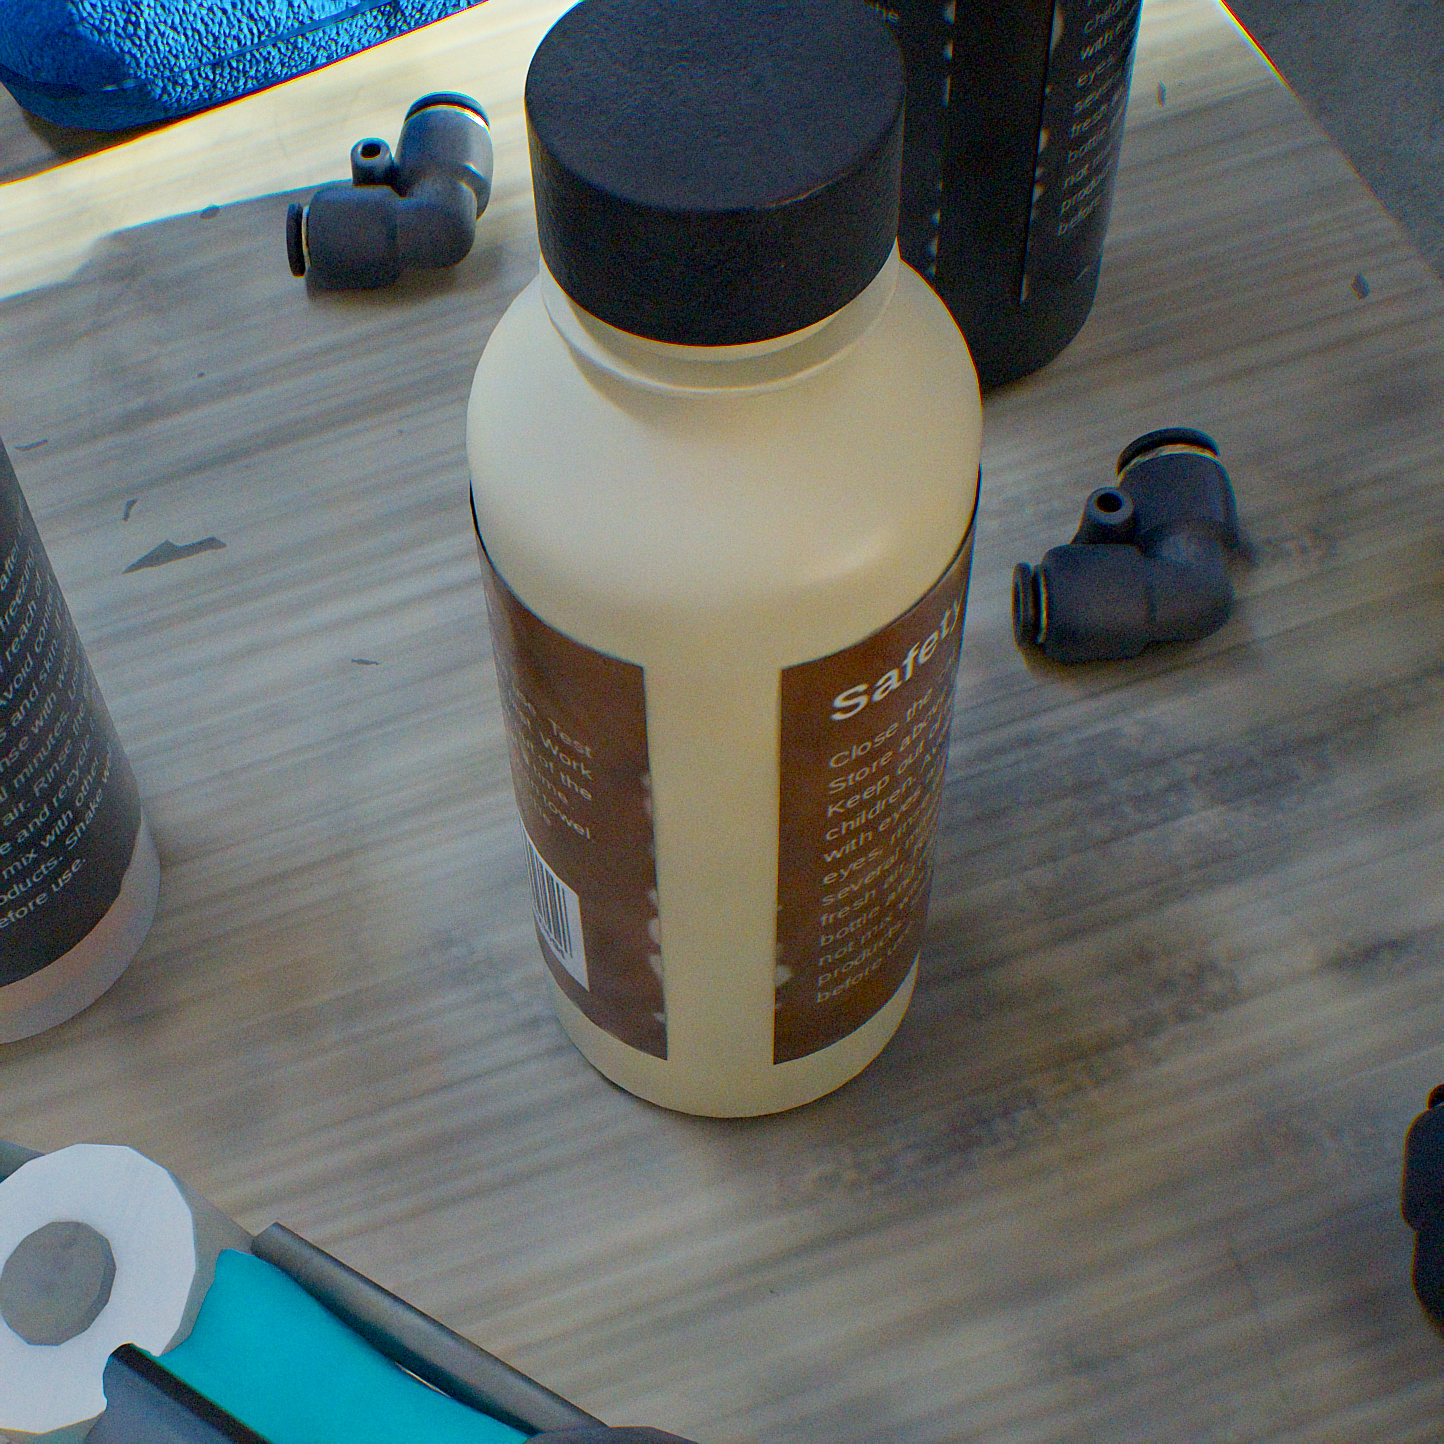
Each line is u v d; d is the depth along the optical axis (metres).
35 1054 0.362
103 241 0.442
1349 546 0.370
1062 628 0.356
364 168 0.417
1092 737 0.361
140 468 0.414
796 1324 0.325
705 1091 0.331
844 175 0.204
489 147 0.423
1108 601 0.353
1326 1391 0.309
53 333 0.433
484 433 0.246
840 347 0.223
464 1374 0.081
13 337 0.434
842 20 0.212
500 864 0.366
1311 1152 0.325
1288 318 0.394
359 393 0.415
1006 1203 0.328
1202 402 0.388
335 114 0.449
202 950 0.367
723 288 0.211
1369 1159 0.323
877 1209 0.331
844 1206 0.332
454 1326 0.332
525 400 0.240
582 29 0.216
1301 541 0.372
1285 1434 0.307
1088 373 0.394
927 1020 0.343
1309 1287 0.316
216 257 0.436
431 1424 0.078
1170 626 0.356
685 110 0.209
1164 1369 0.314
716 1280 0.330
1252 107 0.417
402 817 0.372
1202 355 0.392
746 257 0.208
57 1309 0.084
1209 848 0.349
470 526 0.397
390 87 0.451
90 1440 0.083
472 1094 0.348
